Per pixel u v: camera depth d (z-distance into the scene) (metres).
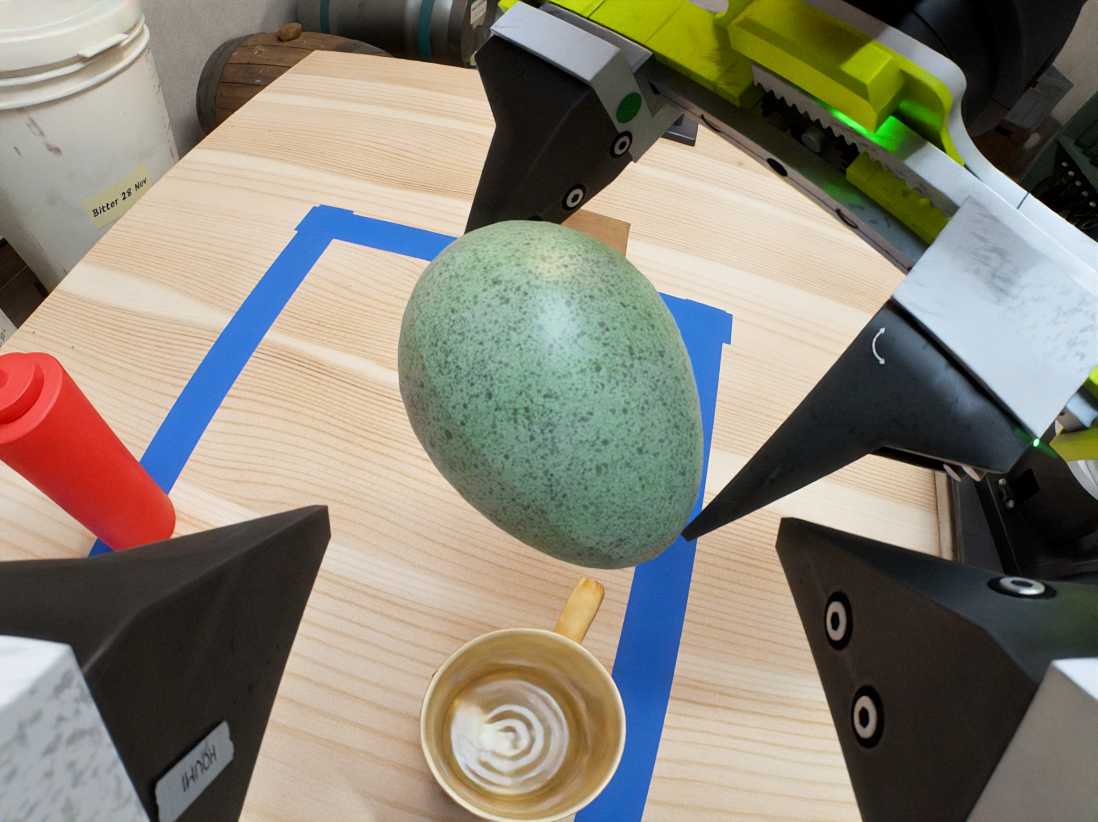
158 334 0.438
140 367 0.419
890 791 0.054
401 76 0.708
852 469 0.451
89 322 0.436
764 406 0.474
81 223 0.603
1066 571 0.351
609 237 0.551
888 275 0.604
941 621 0.051
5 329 0.549
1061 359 0.081
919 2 0.089
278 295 0.475
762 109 0.131
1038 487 0.371
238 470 0.386
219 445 0.394
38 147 0.506
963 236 0.089
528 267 0.104
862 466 0.454
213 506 0.369
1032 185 2.222
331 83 0.686
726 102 0.125
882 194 0.106
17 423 0.213
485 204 0.140
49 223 0.579
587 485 0.101
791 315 0.539
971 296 0.088
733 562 0.396
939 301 0.091
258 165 0.573
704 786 0.312
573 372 0.099
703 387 0.476
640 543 0.108
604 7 0.135
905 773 0.052
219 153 0.582
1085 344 0.079
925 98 0.088
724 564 0.395
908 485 0.450
